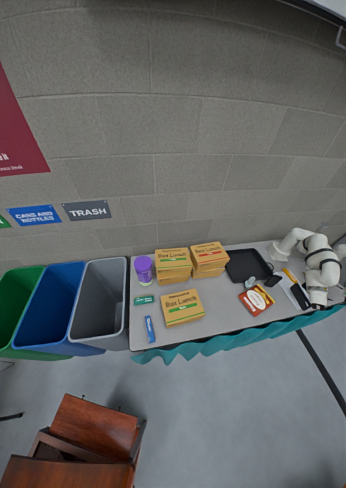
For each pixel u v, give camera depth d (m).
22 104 0.436
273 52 0.439
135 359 0.710
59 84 0.423
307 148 0.719
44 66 0.384
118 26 0.356
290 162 0.766
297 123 0.623
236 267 1.030
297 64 0.467
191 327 0.756
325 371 1.140
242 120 0.589
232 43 0.415
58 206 0.730
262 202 0.951
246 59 0.448
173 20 0.363
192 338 0.720
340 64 0.467
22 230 0.790
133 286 0.911
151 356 1.012
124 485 0.357
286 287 0.928
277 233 1.244
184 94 0.500
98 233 0.908
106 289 1.291
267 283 0.909
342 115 0.614
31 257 0.954
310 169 0.818
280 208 1.021
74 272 1.073
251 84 0.502
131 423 0.479
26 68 0.377
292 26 0.387
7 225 0.745
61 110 0.471
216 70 0.462
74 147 0.561
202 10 0.353
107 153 0.599
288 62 0.461
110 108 0.495
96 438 0.446
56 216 0.765
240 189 0.847
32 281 1.064
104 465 0.359
